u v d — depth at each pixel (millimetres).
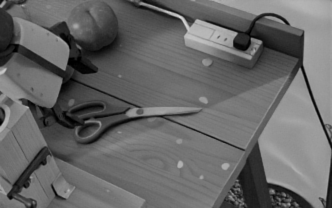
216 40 1098
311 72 1263
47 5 1235
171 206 956
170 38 1147
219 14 1111
